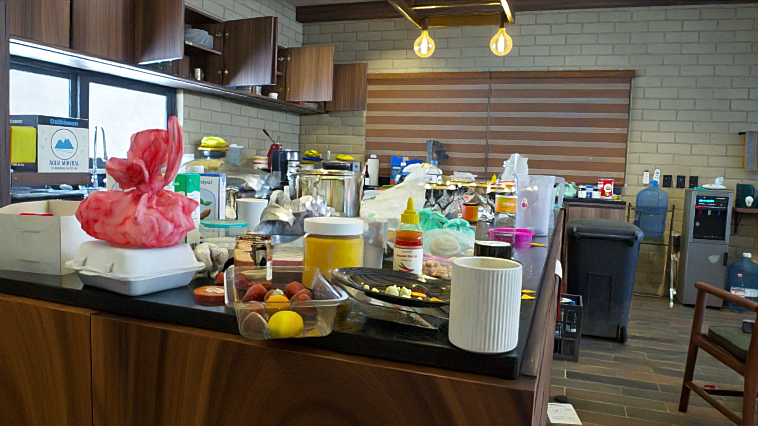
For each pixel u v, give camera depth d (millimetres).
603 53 5213
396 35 5891
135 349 841
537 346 793
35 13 2753
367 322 791
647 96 5108
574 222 3774
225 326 807
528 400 643
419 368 701
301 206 1273
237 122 5159
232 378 783
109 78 3778
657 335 3866
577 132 5293
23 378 933
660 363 3285
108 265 869
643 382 2974
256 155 5518
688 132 5014
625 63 5154
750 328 2360
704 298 2518
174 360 816
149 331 829
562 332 3287
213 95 4785
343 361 721
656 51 5056
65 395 901
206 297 872
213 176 1339
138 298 868
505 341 672
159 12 3262
